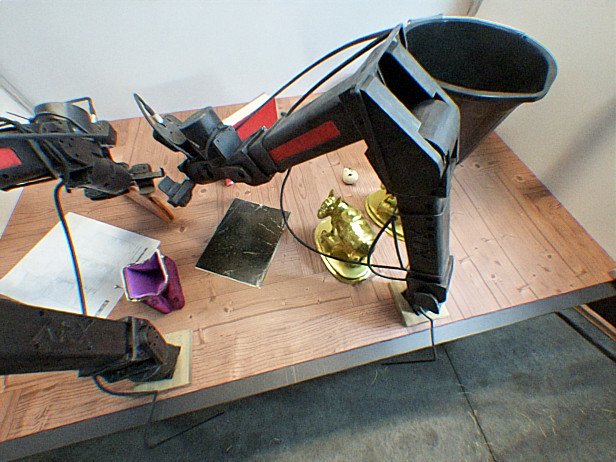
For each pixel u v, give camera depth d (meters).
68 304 0.514
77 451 0.935
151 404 0.431
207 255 0.567
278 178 0.691
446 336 0.488
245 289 0.531
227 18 0.663
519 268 0.557
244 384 0.446
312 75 0.843
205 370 0.455
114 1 0.588
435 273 0.354
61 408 0.425
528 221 0.621
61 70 0.676
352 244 0.457
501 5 0.698
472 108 0.483
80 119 0.371
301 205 0.645
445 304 0.516
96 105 0.769
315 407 1.006
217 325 0.494
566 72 0.584
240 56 0.745
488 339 1.137
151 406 0.408
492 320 0.503
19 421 0.416
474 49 0.625
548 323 1.173
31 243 0.586
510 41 0.573
